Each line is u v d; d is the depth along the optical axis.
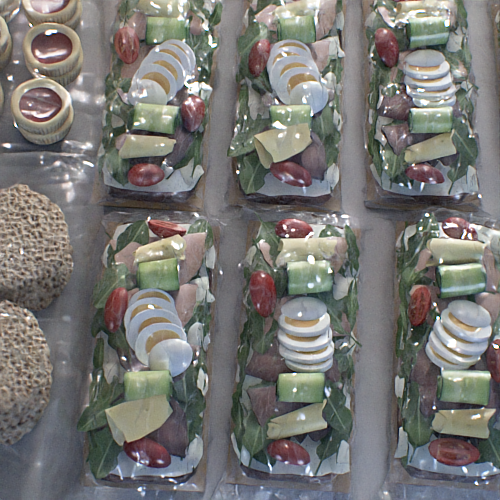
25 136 1.177
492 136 1.200
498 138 1.199
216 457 1.045
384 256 1.137
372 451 1.051
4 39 1.196
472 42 1.252
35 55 1.194
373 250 1.139
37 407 1.048
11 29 1.245
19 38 1.240
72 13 1.223
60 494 1.027
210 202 1.158
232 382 1.076
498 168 1.184
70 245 1.130
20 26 1.247
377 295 1.118
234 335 1.097
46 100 1.171
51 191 1.160
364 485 1.037
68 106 1.163
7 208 1.114
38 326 1.058
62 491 1.028
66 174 1.169
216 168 1.176
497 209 1.163
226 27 1.253
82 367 1.079
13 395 1.027
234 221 1.150
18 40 1.239
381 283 1.124
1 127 1.191
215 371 1.081
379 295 1.118
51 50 1.199
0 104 1.183
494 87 1.227
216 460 1.044
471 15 1.267
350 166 1.180
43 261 1.090
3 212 1.112
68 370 1.078
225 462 1.043
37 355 1.044
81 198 1.157
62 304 1.106
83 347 1.088
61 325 1.097
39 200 1.119
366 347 1.095
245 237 1.142
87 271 1.122
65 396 1.066
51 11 1.219
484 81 1.230
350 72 1.231
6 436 1.040
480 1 1.276
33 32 1.200
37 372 1.038
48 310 1.103
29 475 1.034
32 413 1.045
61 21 1.219
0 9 1.223
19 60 1.228
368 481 1.038
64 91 1.169
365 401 1.071
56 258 1.092
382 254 1.138
